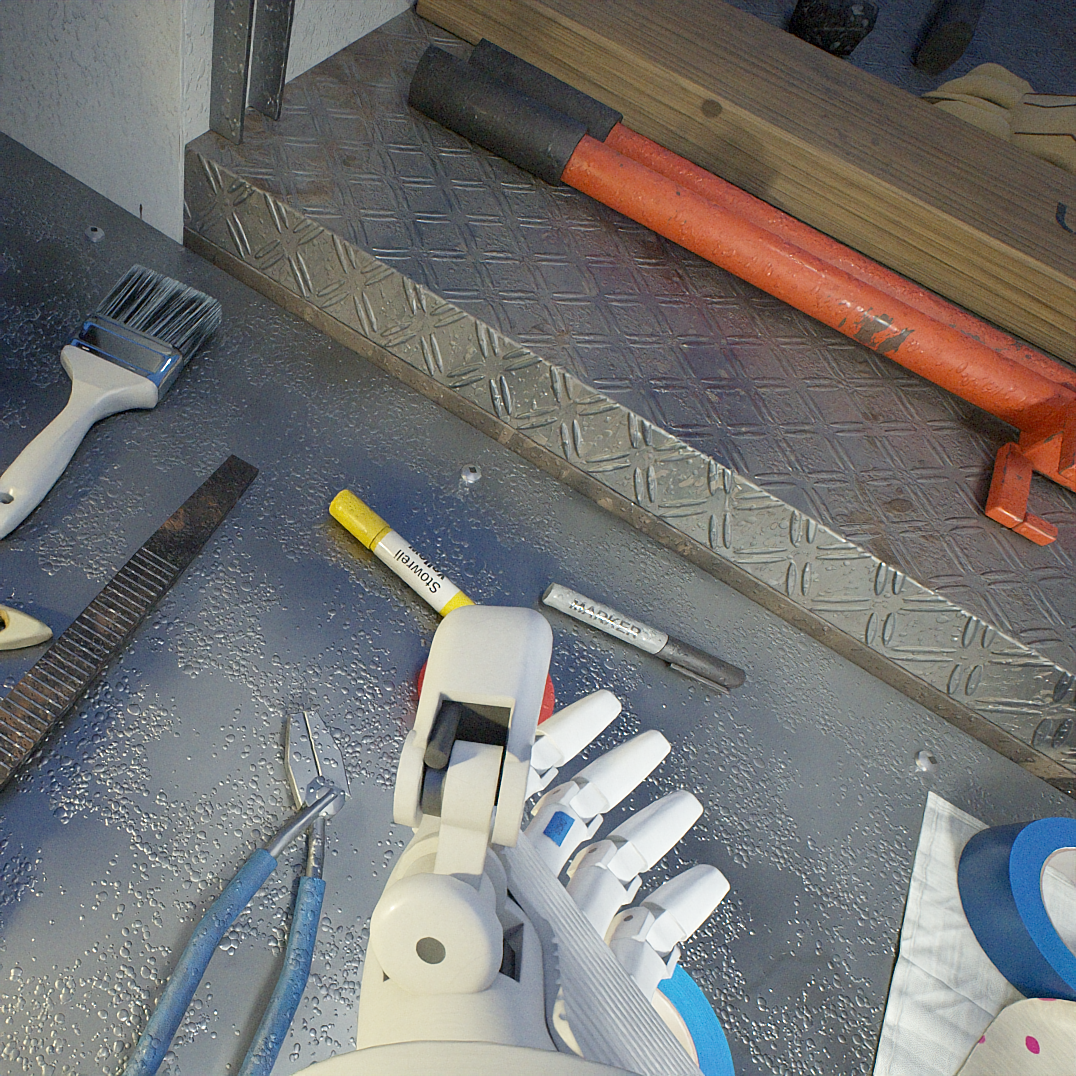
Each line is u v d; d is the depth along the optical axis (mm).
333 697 349
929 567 364
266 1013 276
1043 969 320
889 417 413
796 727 383
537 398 408
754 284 431
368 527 375
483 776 80
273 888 305
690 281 441
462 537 405
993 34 699
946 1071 314
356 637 366
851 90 505
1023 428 406
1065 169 548
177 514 372
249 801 320
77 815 306
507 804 78
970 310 475
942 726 399
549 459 435
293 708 343
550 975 85
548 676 350
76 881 294
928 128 497
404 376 453
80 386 387
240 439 411
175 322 417
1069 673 348
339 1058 59
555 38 496
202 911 297
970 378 402
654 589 410
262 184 417
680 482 394
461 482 423
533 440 432
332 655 359
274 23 405
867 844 359
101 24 393
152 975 284
